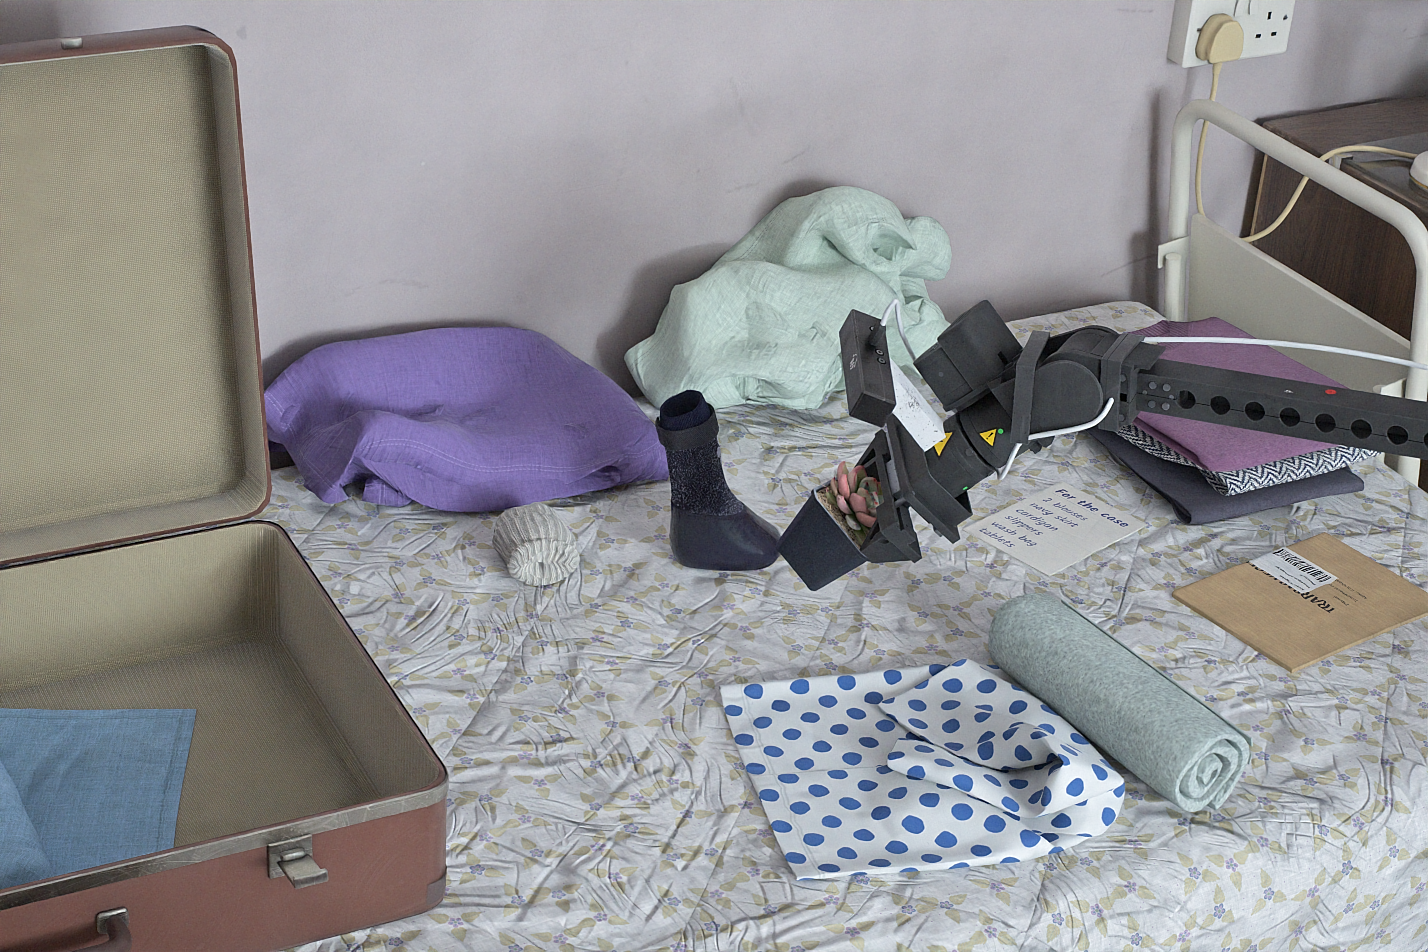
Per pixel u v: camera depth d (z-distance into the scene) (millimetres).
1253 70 2888
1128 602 2317
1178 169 2823
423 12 2345
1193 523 2420
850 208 2568
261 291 2397
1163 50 2808
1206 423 2450
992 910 1927
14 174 2004
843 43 2592
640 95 2502
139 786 1976
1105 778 1999
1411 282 2759
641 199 2560
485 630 2212
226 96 2019
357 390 2393
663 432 2258
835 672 2192
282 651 2148
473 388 2464
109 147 2032
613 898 1908
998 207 2796
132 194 2052
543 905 1895
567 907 1895
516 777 2032
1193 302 2901
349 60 2331
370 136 2377
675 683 2163
